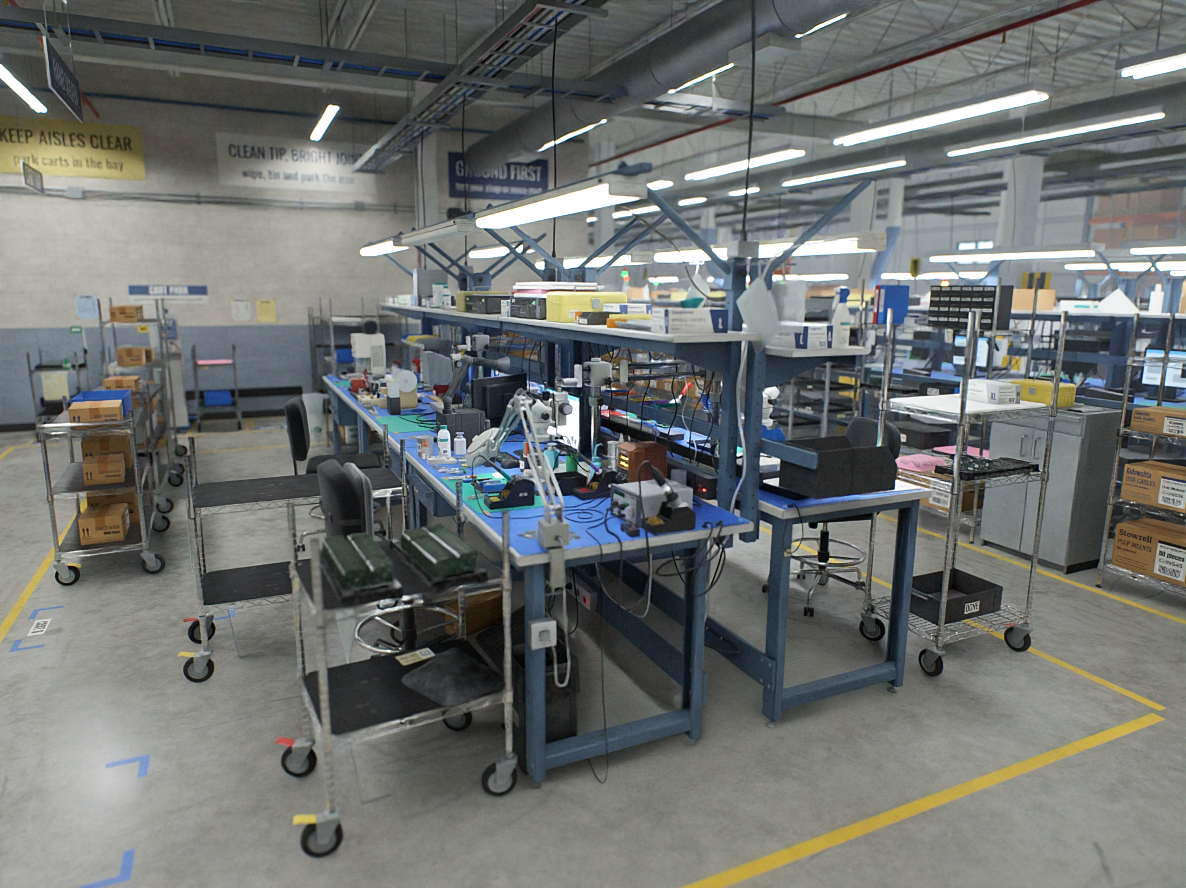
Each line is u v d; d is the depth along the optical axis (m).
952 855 2.370
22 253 8.839
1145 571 4.315
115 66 8.898
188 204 9.447
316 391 10.002
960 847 2.405
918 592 3.611
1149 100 7.294
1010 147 7.041
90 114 8.878
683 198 13.215
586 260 4.461
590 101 6.562
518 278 11.388
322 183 10.029
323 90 9.306
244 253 9.801
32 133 8.676
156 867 2.299
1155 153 10.362
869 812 2.563
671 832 2.462
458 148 10.692
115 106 8.965
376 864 2.317
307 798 2.614
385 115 10.218
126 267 9.290
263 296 9.981
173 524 5.611
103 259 9.178
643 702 3.236
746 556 5.018
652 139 14.948
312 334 10.315
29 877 2.257
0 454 7.890
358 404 5.576
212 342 9.825
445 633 3.870
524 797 2.627
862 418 4.327
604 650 3.699
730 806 2.588
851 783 2.713
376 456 5.155
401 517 5.819
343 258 10.311
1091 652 3.713
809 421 7.256
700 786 2.691
